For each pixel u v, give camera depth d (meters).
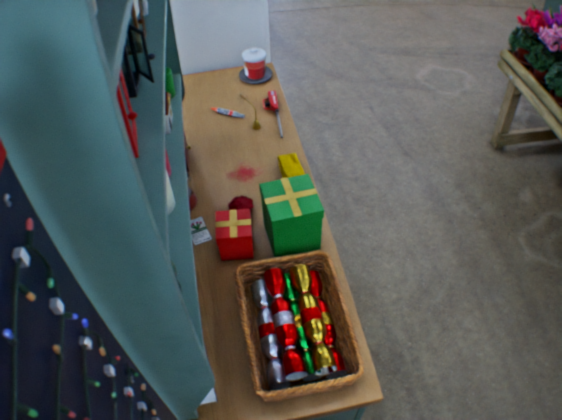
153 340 0.661
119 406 0.420
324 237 1.300
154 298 0.579
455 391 1.810
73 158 0.393
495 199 2.518
